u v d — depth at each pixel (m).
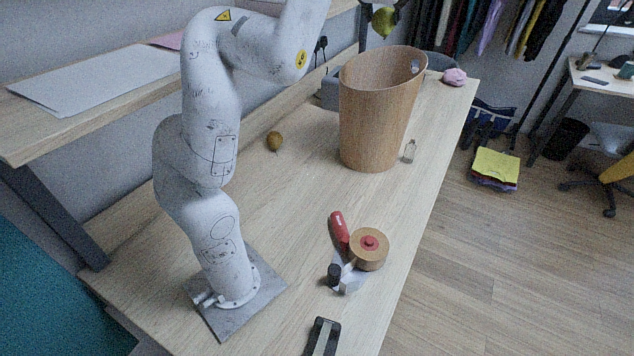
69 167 0.654
